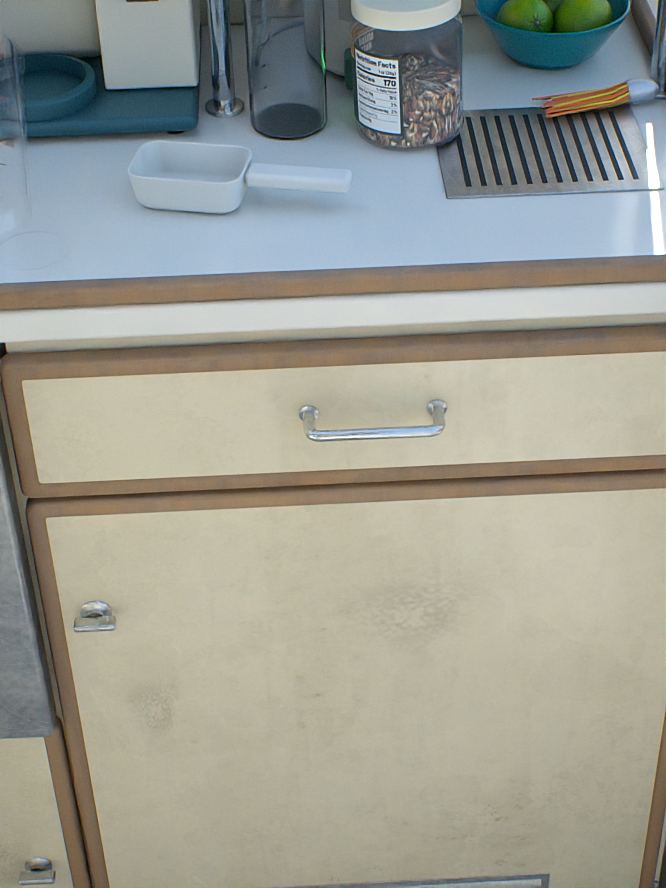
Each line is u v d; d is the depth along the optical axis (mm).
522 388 1217
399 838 1537
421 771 1479
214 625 1353
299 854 1544
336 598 1341
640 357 1205
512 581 1339
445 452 1251
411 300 1170
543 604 1356
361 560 1316
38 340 1176
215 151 1282
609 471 1278
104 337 1177
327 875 1566
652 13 1493
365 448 1245
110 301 1158
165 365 1186
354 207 1264
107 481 1252
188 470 1250
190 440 1232
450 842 1544
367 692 1412
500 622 1367
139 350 1190
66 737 1453
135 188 1253
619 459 1262
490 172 1299
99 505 1264
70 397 1202
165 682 1392
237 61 1471
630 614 1369
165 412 1214
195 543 1296
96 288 1152
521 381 1213
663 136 1344
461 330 1202
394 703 1422
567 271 1161
